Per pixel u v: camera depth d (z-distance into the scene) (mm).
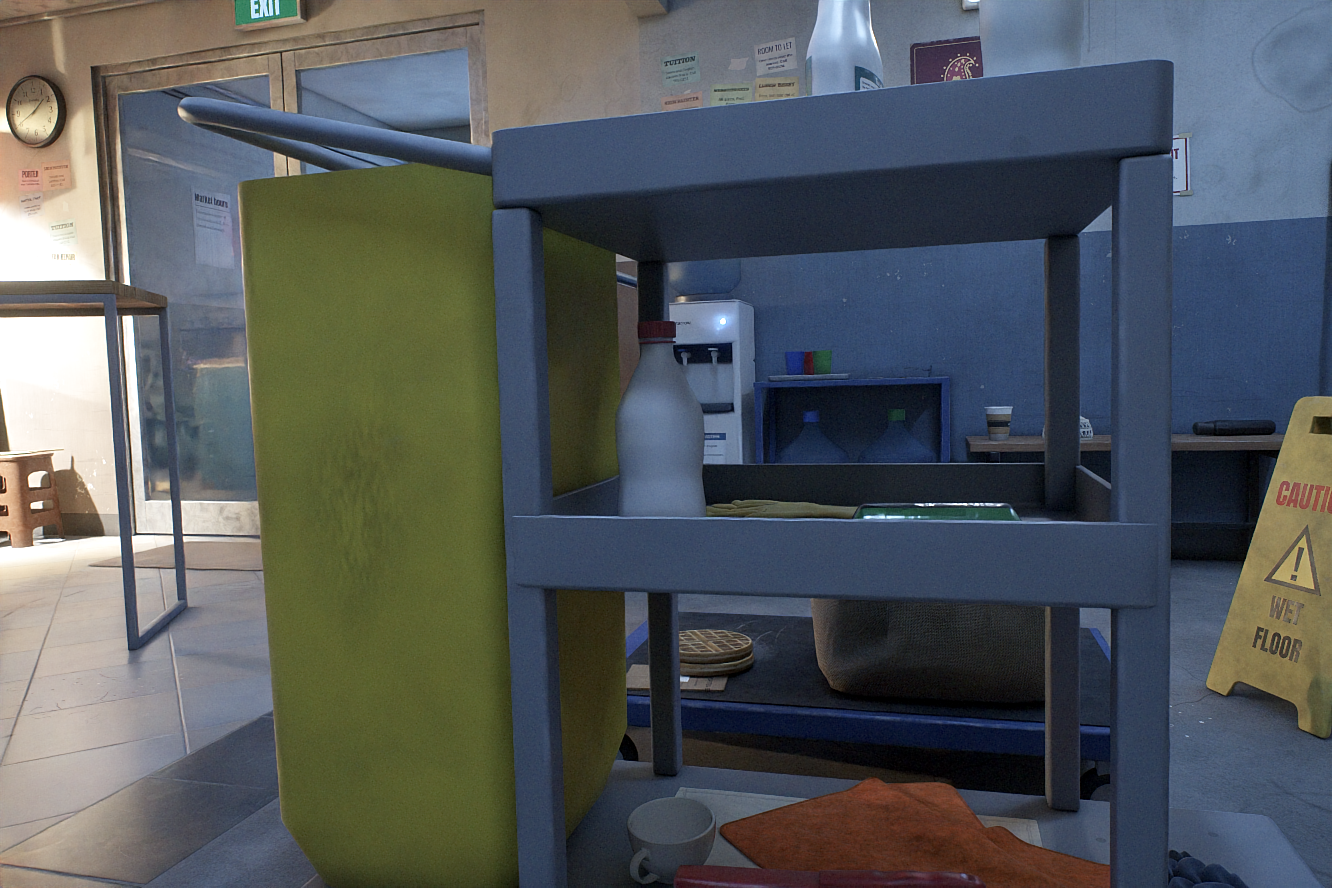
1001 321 3375
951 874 847
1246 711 1848
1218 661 1966
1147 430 681
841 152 722
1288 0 3068
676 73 3621
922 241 1097
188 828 1486
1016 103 686
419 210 870
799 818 1113
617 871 1012
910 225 971
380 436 899
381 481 902
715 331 3300
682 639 1717
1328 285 3097
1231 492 3218
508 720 899
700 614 2055
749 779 1232
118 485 2486
